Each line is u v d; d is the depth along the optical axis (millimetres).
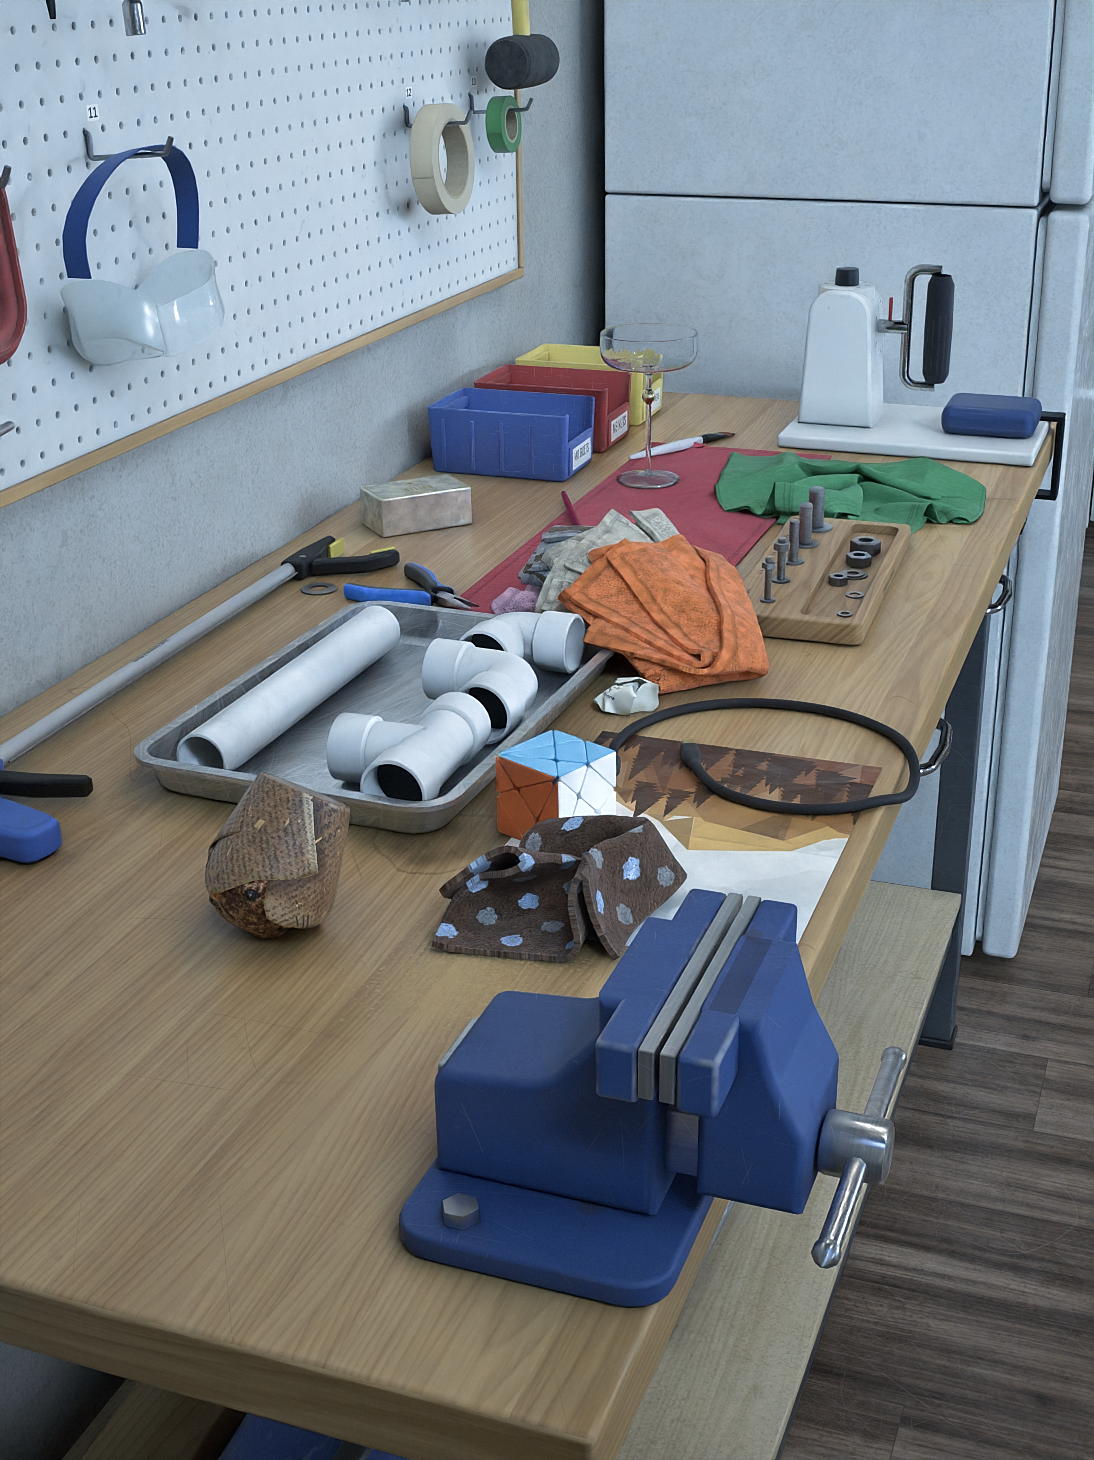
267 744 1314
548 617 1435
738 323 2440
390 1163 871
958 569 1691
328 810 1049
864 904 2399
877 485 1886
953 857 2408
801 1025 800
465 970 1036
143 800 1253
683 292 2451
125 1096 926
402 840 1190
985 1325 2010
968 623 1566
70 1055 961
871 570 1654
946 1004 2496
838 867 1145
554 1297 782
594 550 1496
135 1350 782
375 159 1832
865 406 2119
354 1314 774
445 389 2138
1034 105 2205
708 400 2344
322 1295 785
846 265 2360
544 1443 715
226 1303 781
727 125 2345
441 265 2019
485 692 1334
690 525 1827
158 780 1283
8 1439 1538
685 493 1937
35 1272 801
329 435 1872
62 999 1014
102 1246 817
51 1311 792
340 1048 964
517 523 1849
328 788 1196
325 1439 1305
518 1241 795
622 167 2414
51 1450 1606
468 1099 817
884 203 2318
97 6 1360
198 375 1567
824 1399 1911
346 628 1440
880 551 1697
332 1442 1303
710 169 2374
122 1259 808
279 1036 976
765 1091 761
